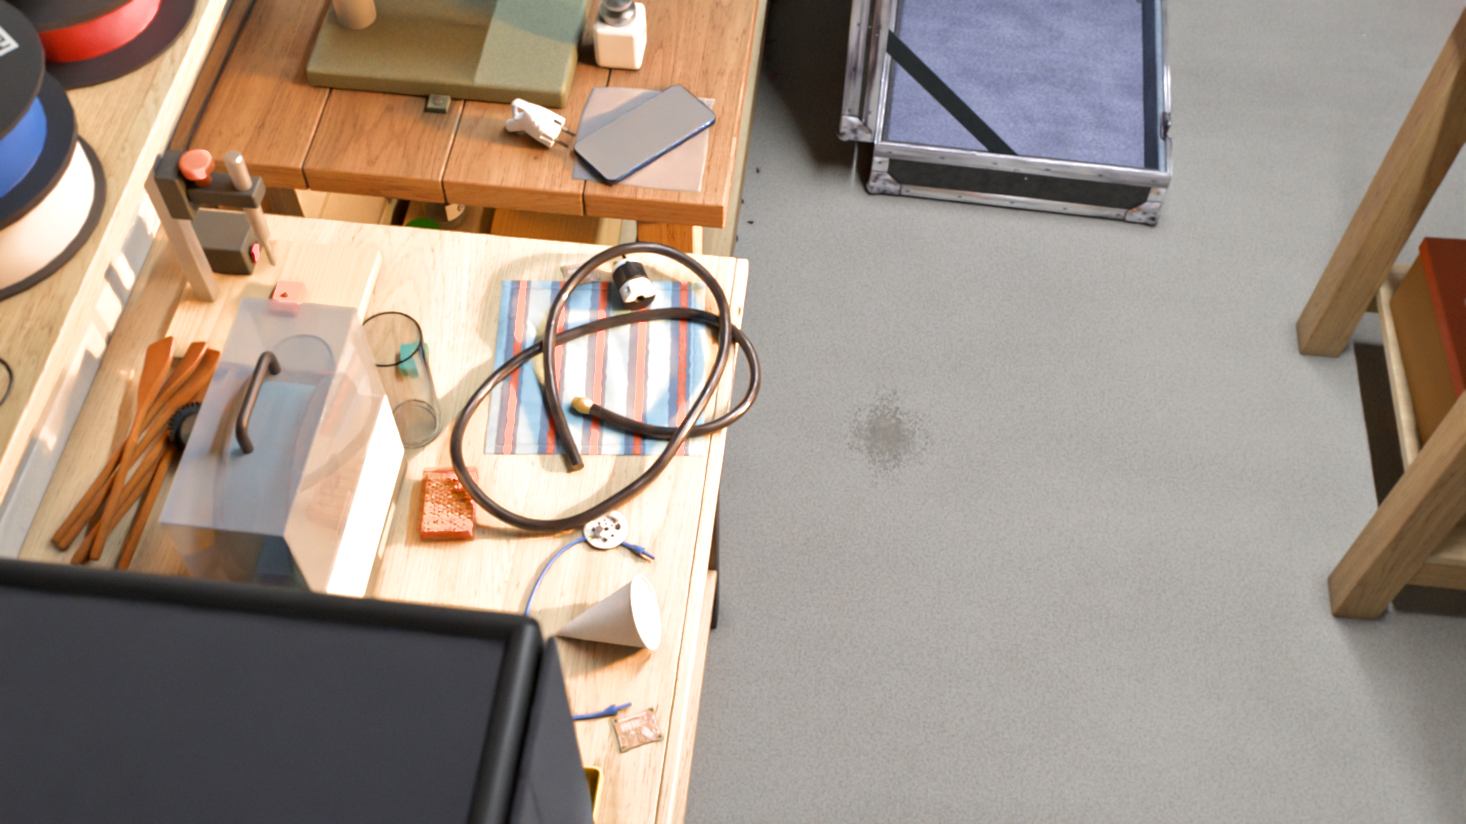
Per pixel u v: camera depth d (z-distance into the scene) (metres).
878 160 2.787
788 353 2.654
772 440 2.551
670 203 1.660
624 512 1.492
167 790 0.557
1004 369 2.637
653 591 1.443
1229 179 2.893
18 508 1.457
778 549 2.433
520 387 1.575
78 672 0.584
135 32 1.243
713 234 2.547
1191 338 2.678
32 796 0.556
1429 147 2.218
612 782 1.337
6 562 0.607
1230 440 2.557
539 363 1.592
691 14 1.827
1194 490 2.500
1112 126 2.933
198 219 1.619
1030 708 2.282
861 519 2.465
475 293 1.646
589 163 1.674
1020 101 2.970
